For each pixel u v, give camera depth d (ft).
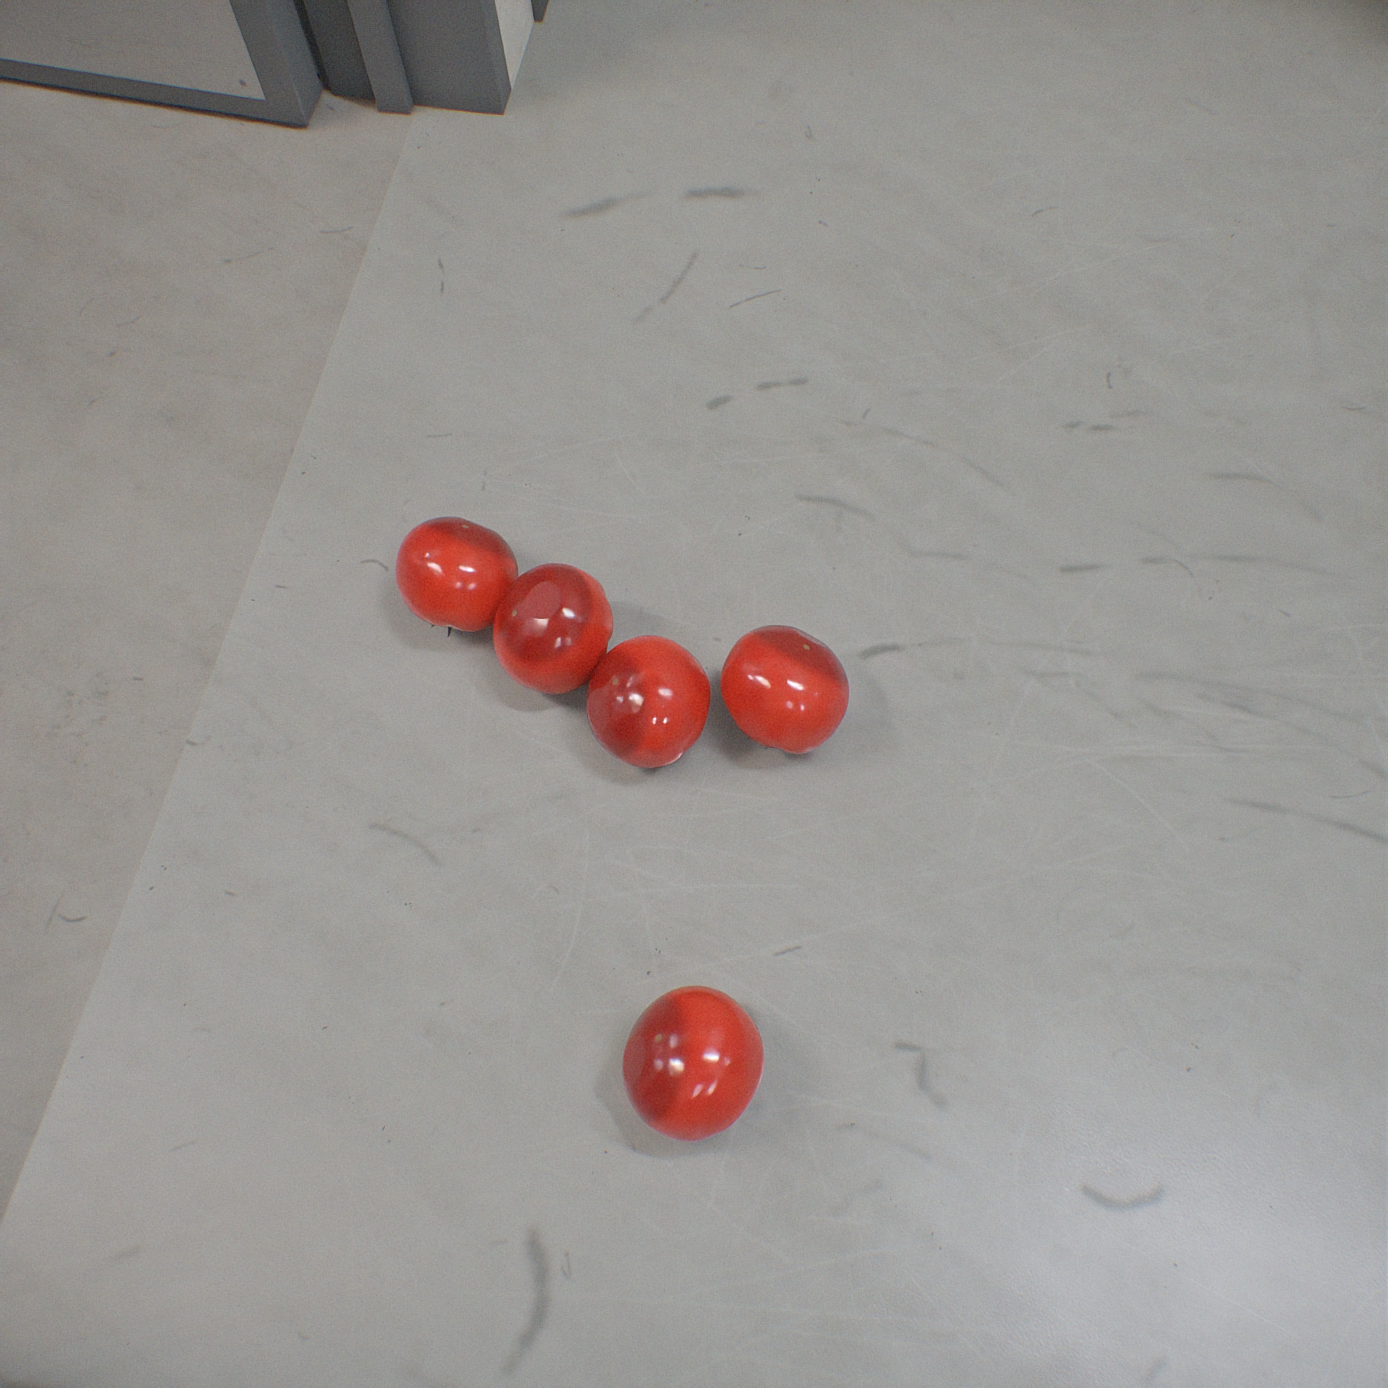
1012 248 4.085
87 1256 3.040
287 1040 3.212
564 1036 3.191
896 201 4.175
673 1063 2.911
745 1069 2.938
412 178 4.283
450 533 3.465
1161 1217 2.990
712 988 3.043
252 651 3.631
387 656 3.611
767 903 3.302
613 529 3.744
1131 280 4.020
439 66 4.263
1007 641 3.562
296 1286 2.998
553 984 3.241
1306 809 3.350
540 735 3.503
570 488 3.803
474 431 3.892
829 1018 3.185
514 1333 2.943
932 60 4.401
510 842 3.389
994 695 3.502
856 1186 3.036
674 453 3.837
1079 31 4.425
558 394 3.934
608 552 3.715
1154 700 3.480
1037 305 3.997
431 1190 3.065
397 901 3.338
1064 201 4.149
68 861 3.412
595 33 4.506
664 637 3.384
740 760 3.455
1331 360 3.878
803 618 3.612
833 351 3.959
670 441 3.854
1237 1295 2.925
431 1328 2.953
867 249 4.105
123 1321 2.985
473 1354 2.930
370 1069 3.178
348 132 4.369
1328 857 3.300
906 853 3.340
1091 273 4.036
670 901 3.312
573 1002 3.222
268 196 4.272
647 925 3.290
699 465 3.818
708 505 3.764
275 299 4.109
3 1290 3.020
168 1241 3.045
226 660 3.623
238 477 3.856
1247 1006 3.165
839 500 3.755
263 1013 3.240
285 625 3.660
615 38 4.494
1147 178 4.171
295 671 3.603
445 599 3.434
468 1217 3.040
